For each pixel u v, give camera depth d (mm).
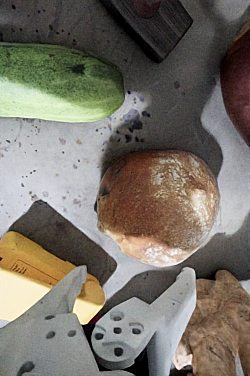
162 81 183
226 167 216
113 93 140
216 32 180
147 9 143
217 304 215
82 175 194
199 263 243
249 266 256
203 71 187
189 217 153
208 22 177
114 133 189
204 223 160
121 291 236
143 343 80
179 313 110
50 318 97
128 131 190
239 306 196
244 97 157
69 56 131
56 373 71
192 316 204
